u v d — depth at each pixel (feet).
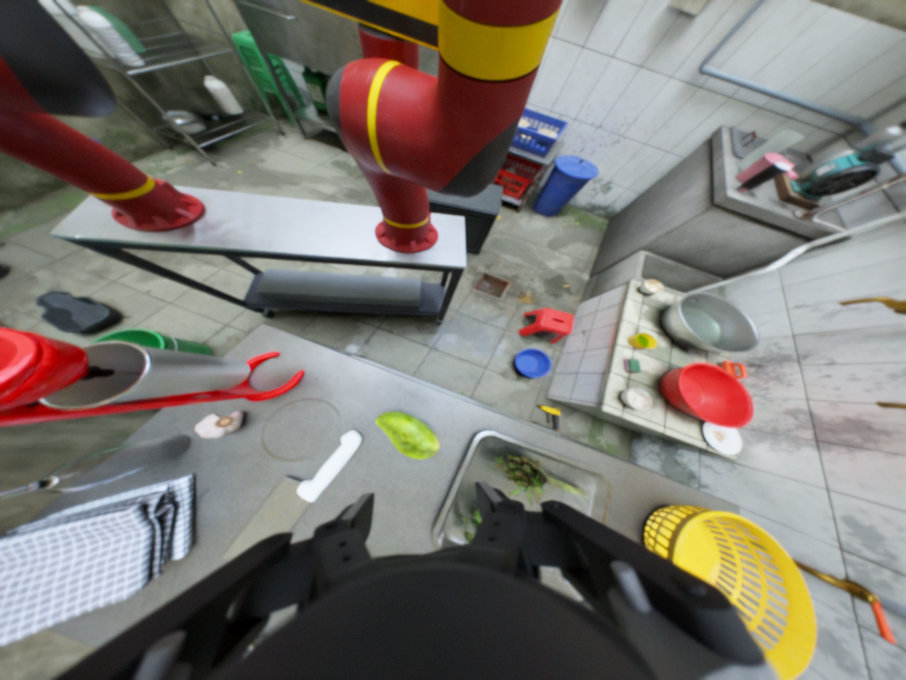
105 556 0.833
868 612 1.631
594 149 5.140
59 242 3.958
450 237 2.126
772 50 3.268
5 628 0.724
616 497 1.329
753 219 3.113
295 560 0.223
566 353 4.250
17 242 3.854
